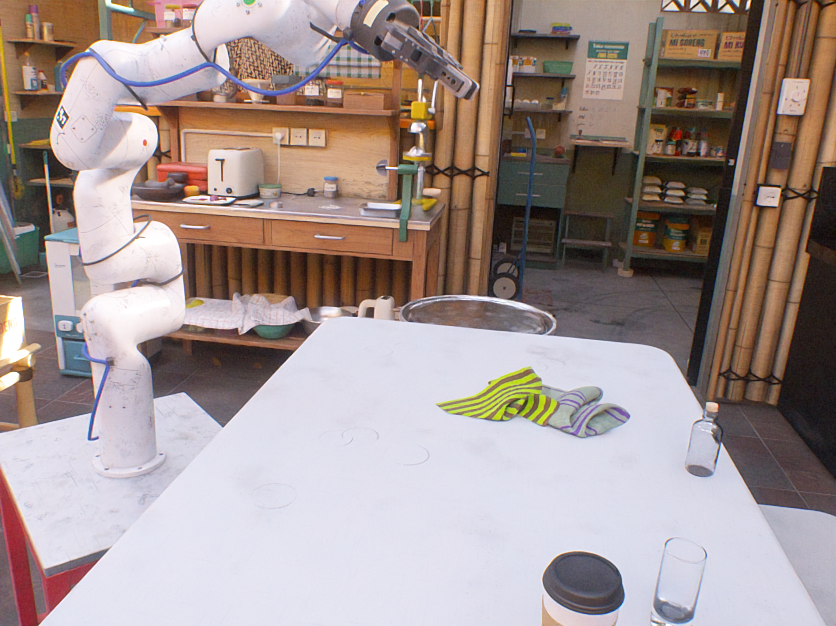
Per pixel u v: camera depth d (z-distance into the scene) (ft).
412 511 2.665
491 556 2.419
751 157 8.767
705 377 9.900
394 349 4.395
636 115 17.280
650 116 17.231
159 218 8.538
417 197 9.223
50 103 16.851
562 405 3.477
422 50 2.474
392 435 3.266
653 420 3.551
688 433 3.422
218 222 8.419
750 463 8.129
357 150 9.414
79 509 3.508
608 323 13.274
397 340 4.563
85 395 9.102
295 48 2.865
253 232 8.379
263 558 2.350
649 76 15.874
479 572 2.332
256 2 2.656
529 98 17.602
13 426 7.356
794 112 8.342
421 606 2.161
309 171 9.612
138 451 3.860
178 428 4.414
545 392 3.827
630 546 2.507
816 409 8.266
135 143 3.370
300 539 2.463
